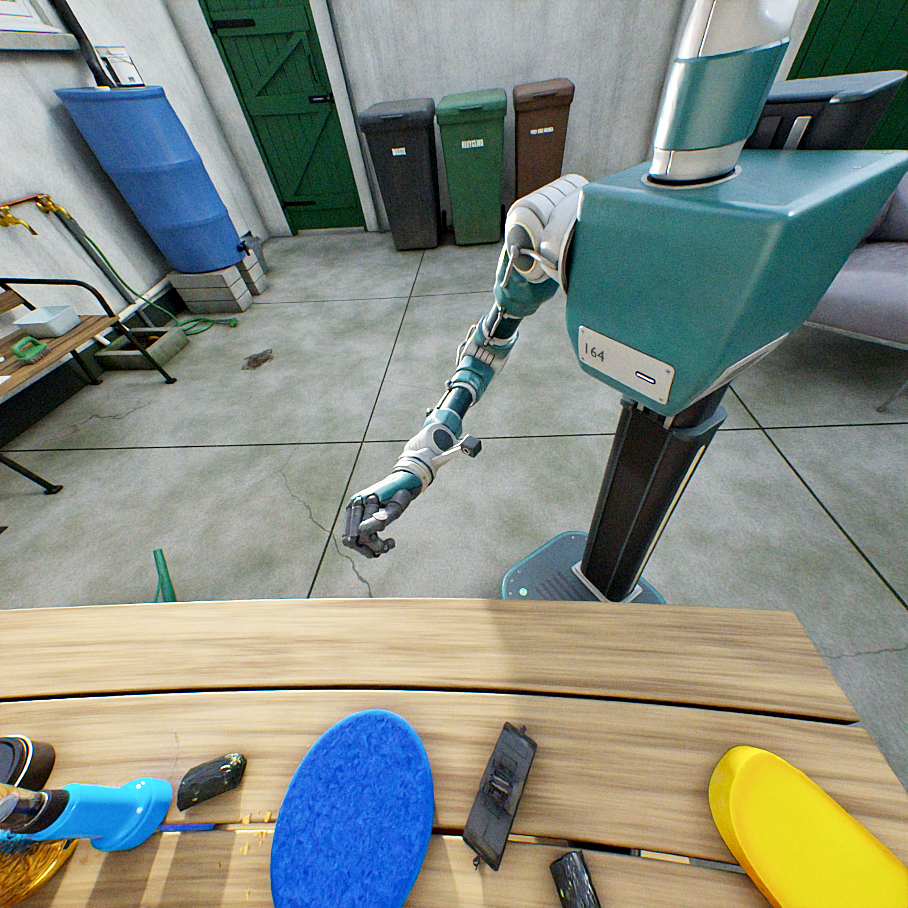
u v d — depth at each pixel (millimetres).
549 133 3459
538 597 1143
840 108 373
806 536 1477
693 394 412
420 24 3522
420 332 2852
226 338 3015
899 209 1932
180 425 2292
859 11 2297
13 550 1768
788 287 359
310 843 377
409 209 3775
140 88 2613
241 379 2593
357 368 2579
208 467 2023
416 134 3366
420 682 475
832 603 1315
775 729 425
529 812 394
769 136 408
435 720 448
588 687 457
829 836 366
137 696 502
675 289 373
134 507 1875
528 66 3650
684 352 392
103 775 454
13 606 1582
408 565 1520
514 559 1496
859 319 1773
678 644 481
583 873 353
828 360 2164
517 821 391
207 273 3130
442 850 383
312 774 408
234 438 2170
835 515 1528
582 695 458
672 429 645
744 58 306
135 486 1972
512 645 493
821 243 343
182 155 2770
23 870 377
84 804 356
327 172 4282
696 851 373
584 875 352
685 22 3349
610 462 816
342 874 362
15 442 2293
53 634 570
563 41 3550
